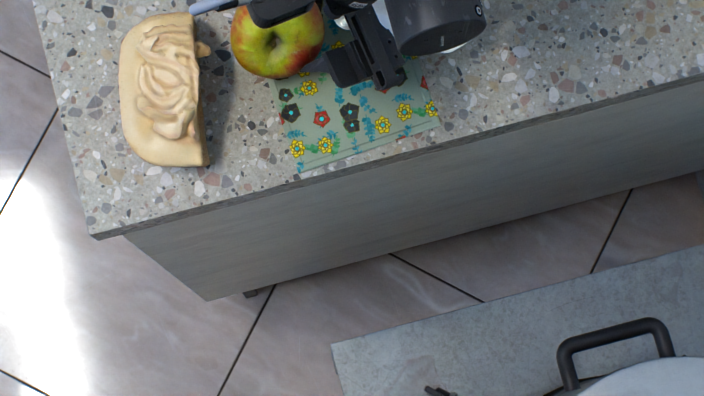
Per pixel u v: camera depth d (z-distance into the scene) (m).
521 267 2.002
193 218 1.152
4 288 1.992
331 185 1.176
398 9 0.901
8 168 2.016
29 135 2.023
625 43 1.124
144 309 1.989
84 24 1.122
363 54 1.008
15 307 1.988
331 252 1.696
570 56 1.122
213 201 1.103
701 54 1.123
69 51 1.119
